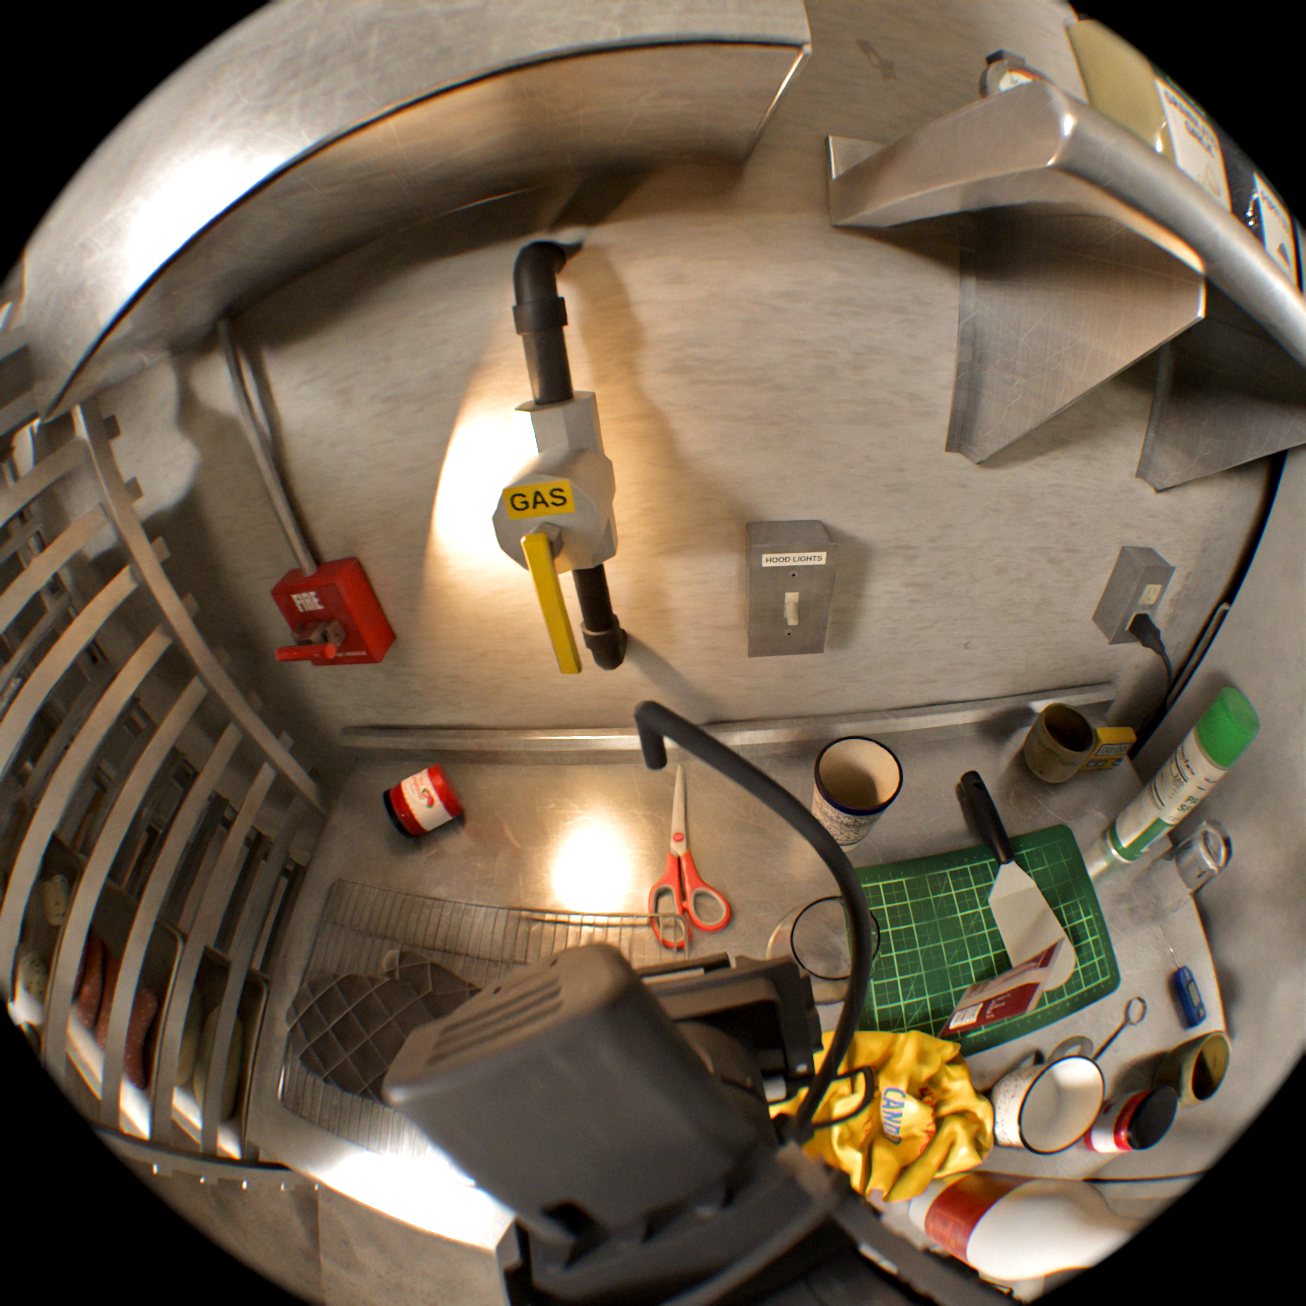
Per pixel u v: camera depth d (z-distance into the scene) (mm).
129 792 242
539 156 160
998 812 443
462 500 380
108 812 384
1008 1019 268
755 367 309
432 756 570
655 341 299
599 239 248
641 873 452
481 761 570
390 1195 162
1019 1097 175
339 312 260
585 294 275
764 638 414
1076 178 52
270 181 77
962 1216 93
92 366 102
